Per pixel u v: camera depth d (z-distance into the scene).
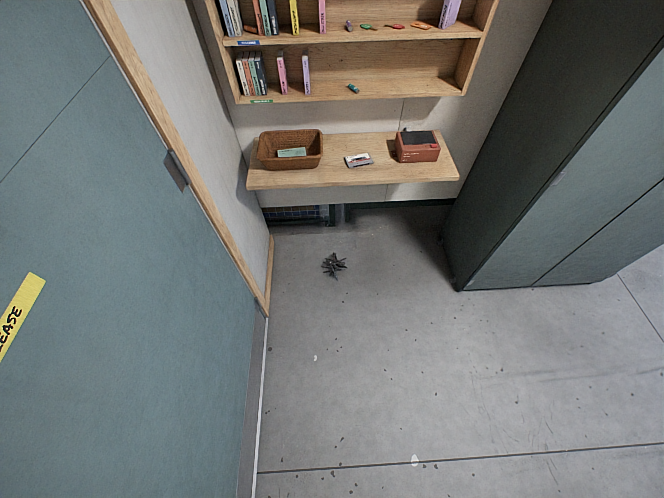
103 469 0.431
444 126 1.224
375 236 1.877
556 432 1.260
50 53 0.380
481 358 1.441
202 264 0.812
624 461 1.198
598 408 1.310
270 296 1.645
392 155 1.129
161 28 0.657
